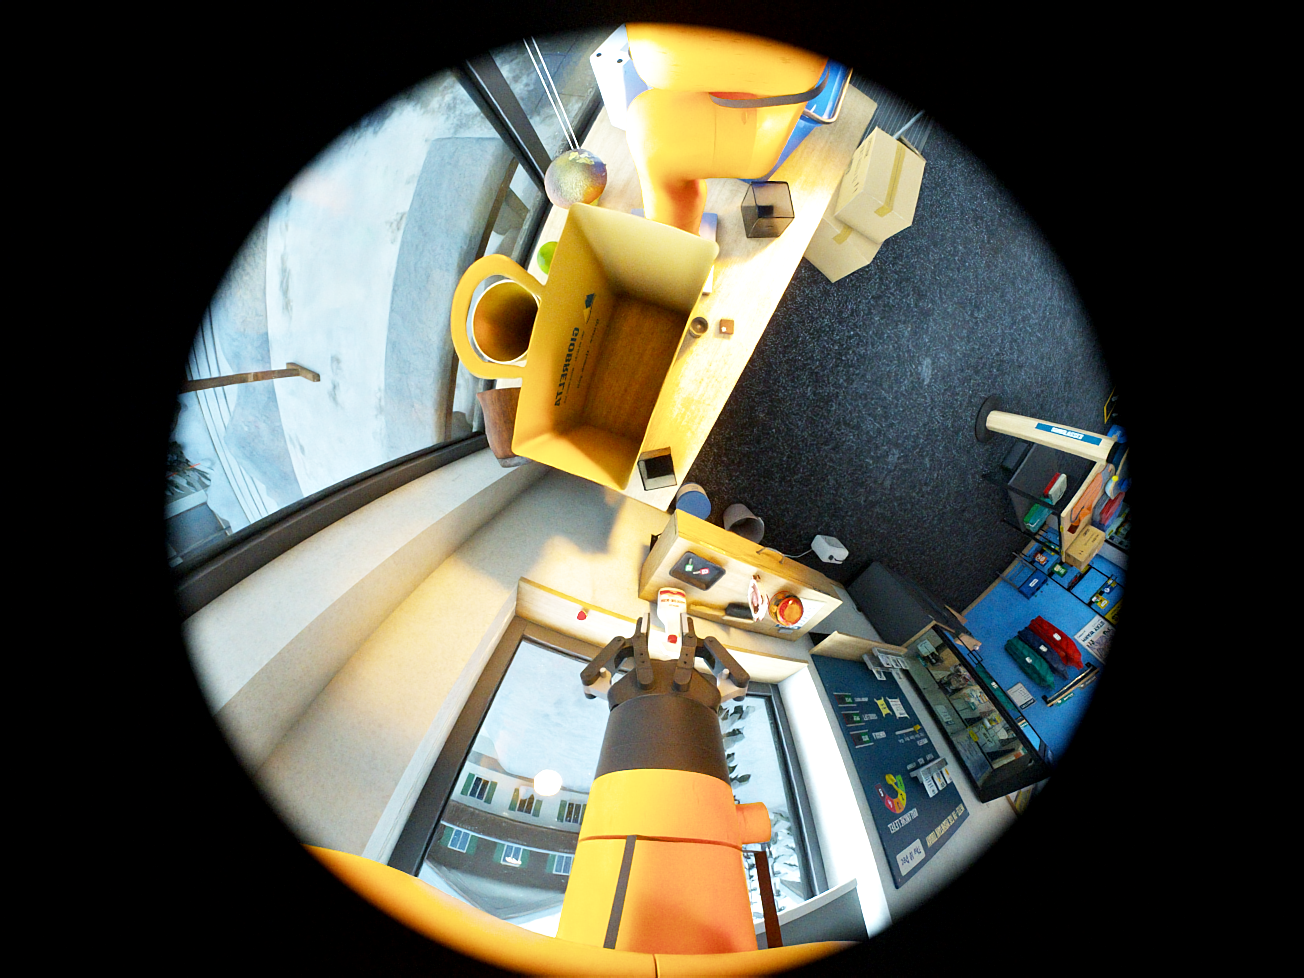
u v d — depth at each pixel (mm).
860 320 946
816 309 965
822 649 930
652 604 874
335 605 259
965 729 694
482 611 565
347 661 287
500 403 430
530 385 269
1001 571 1770
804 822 435
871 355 1027
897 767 487
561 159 207
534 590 703
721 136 101
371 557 358
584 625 772
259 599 162
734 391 1240
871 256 596
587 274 260
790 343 1077
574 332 316
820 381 1152
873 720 680
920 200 492
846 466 1378
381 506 460
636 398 524
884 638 1322
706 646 192
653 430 558
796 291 936
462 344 140
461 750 383
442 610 506
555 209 318
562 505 1149
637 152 123
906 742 596
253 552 172
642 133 104
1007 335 696
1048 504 680
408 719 287
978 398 973
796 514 1583
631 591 887
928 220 540
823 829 396
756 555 847
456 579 596
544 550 863
